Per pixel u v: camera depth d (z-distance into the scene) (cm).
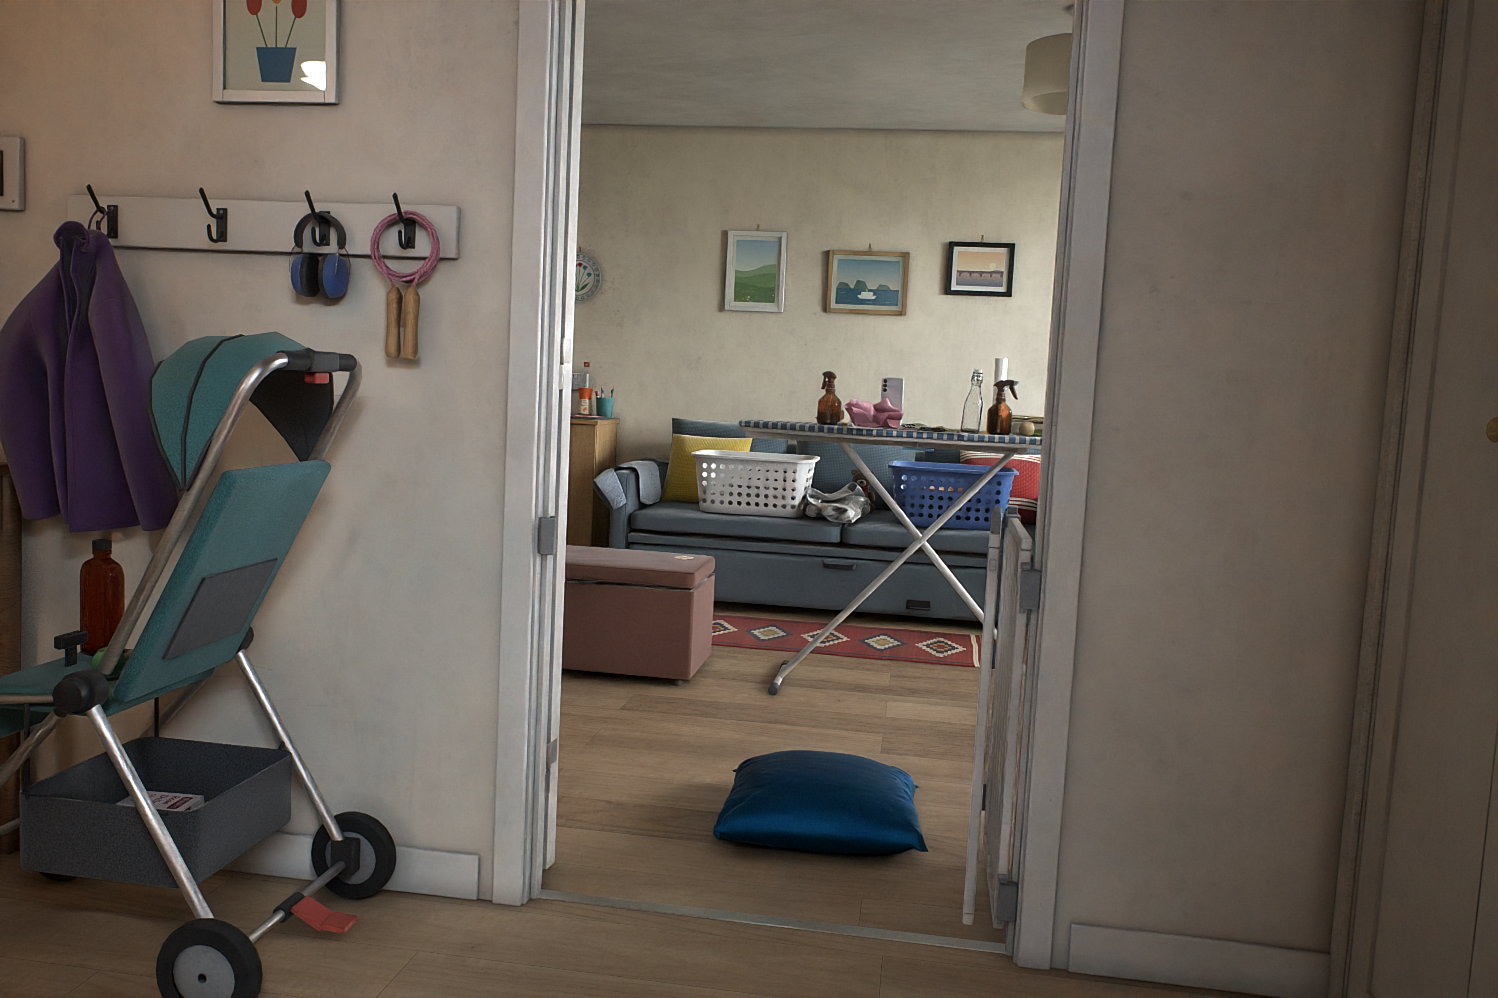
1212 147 198.9
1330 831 205.4
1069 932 214.0
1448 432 178.7
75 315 220.2
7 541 234.5
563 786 296.2
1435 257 185.4
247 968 179.7
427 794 231.3
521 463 220.9
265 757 221.6
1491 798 157.0
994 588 213.2
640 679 403.4
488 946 212.6
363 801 233.5
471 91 217.8
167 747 224.7
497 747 226.6
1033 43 383.4
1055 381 207.9
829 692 398.6
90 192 222.3
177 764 224.6
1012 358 585.7
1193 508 204.3
